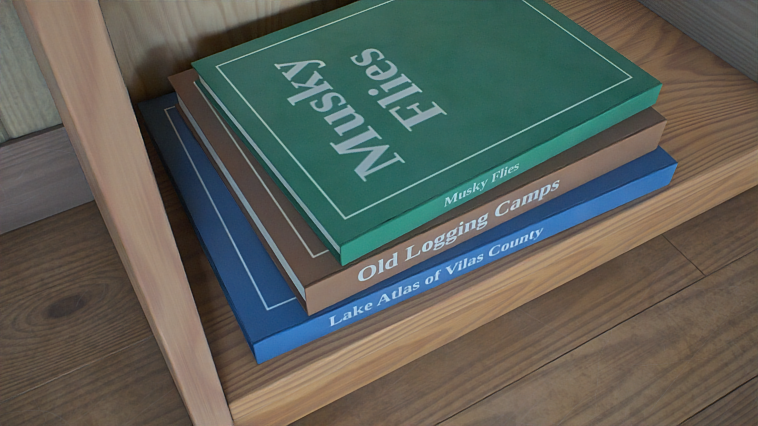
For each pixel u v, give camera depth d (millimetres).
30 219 632
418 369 546
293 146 472
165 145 539
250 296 452
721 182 621
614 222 527
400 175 455
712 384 539
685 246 623
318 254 438
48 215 639
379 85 512
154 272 316
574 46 541
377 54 534
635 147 518
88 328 568
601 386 538
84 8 224
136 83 570
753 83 621
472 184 456
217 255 473
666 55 646
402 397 532
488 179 463
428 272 467
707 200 632
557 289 594
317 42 544
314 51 537
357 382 527
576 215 509
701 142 574
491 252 488
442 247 471
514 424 518
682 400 531
